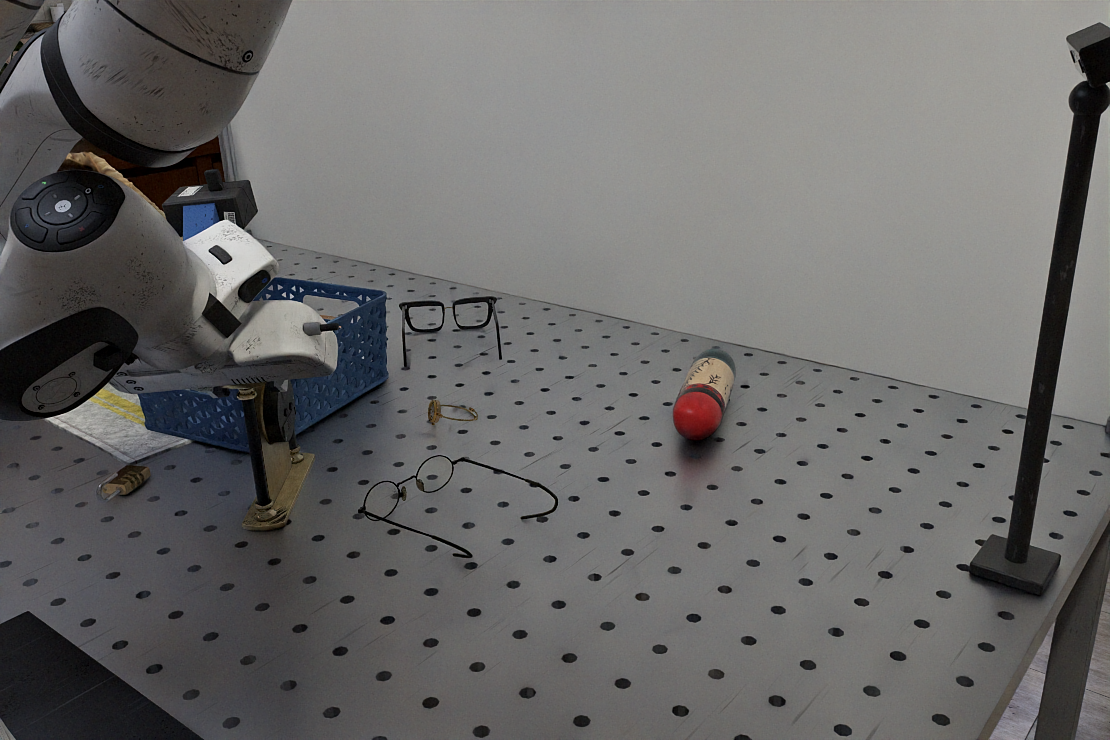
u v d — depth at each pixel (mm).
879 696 740
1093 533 938
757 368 1339
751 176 1328
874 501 1004
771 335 1384
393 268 1834
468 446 1146
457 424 1202
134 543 970
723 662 781
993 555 887
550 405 1246
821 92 1234
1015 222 1140
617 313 1541
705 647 798
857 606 843
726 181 1354
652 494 1030
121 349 712
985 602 843
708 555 922
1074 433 1133
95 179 677
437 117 1649
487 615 846
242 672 786
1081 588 1171
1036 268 1141
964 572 885
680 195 1406
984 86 1117
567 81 1466
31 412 699
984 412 1191
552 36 1458
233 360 863
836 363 1335
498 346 1399
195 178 3370
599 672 774
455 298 1660
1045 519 963
